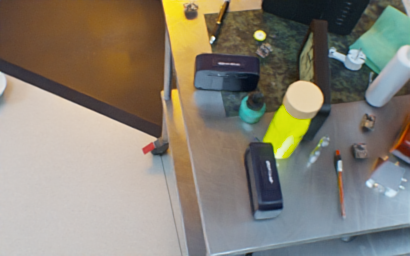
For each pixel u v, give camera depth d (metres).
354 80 1.073
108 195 1.798
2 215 1.733
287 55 1.086
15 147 1.847
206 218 0.906
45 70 1.991
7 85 1.959
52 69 1.996
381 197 0.958
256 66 0.977
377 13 1.163
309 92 0.815
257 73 0.972
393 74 0.942
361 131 1.019
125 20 2.139
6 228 1.715
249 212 0.919
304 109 0.800
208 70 0.963
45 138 1.874
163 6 1.118
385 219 0.939
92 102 1.951
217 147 0.972
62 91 1.962
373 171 0.965
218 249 0.883
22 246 1.693
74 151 1.861
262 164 0.881
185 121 0.992
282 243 0.900
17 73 1.980
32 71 1.983
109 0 2.178
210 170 0.949
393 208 0.950
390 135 1.021
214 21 1.109
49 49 2.037
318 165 0.976
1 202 1.752
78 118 1.924
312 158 0.960
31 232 1.716
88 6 2.152
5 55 2.004
